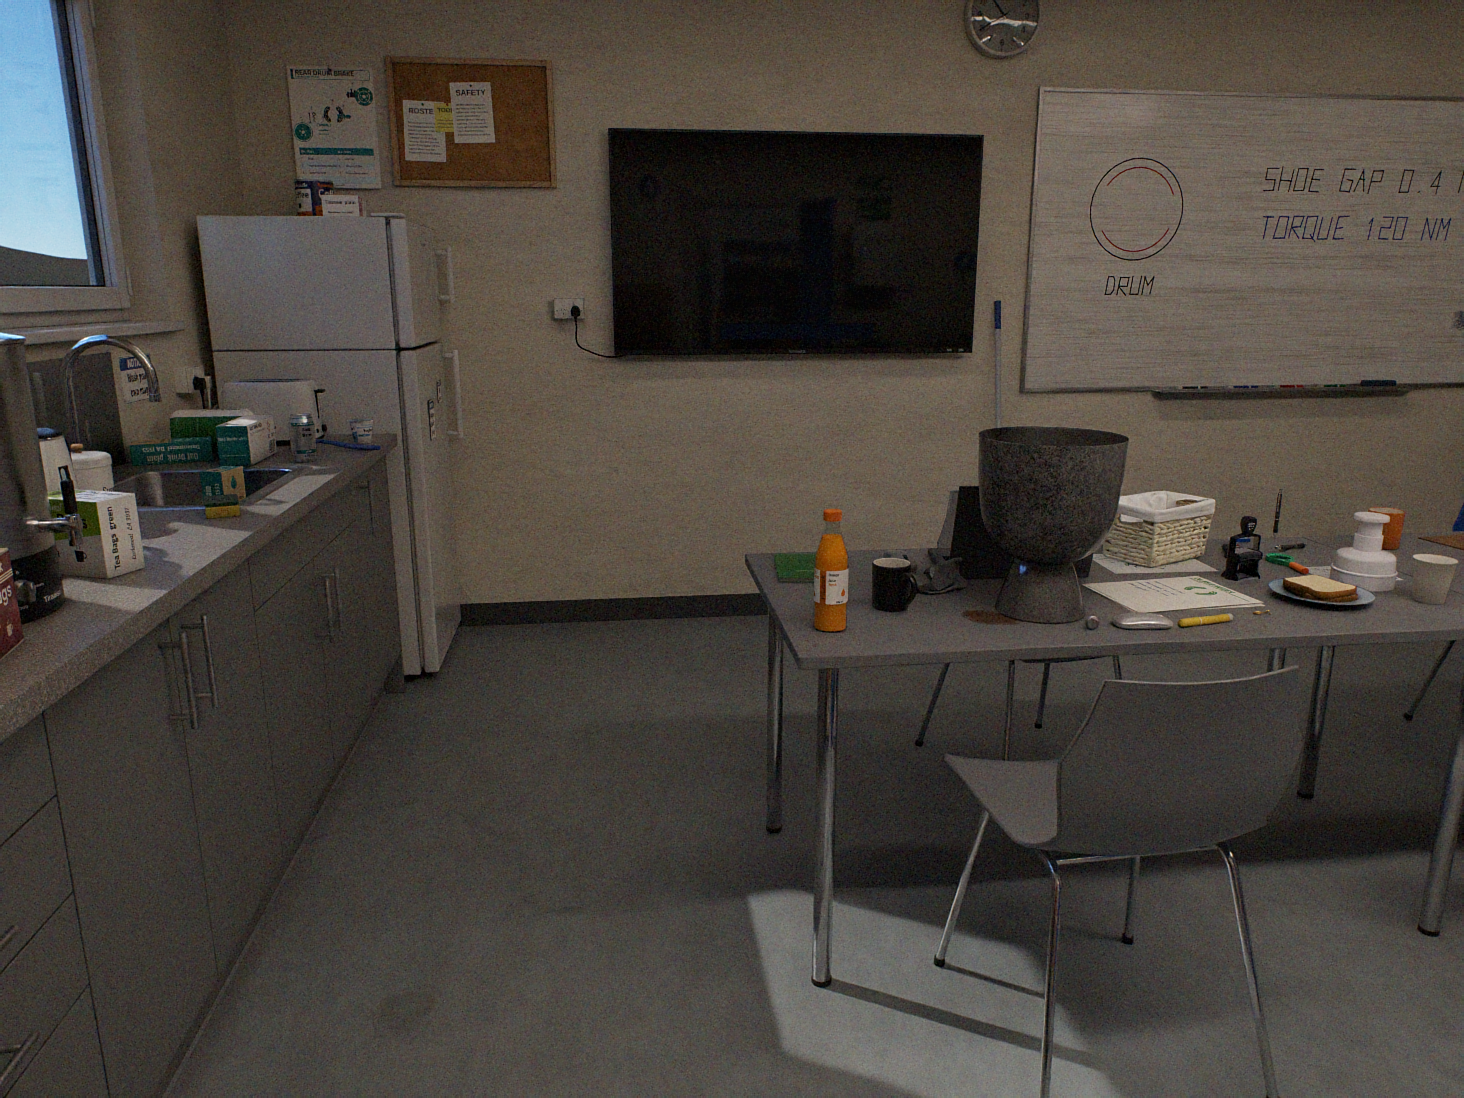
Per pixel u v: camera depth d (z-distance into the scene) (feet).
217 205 11.586
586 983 6.829
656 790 9.458
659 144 12.651
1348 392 14.843
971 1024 6.447
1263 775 5.385
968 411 14.211
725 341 13.321
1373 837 8.644
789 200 13.000
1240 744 5.243
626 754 10.190
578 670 12.436
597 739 10.530
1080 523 6.333
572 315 13.023
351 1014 6.537
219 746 6.253
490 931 7.382
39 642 4.530
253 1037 6.337
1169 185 13.759
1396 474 15.252
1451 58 13.868
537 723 10.918
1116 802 5.260
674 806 9.165
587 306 13.250
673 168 12.738
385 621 10.878
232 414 9.675
